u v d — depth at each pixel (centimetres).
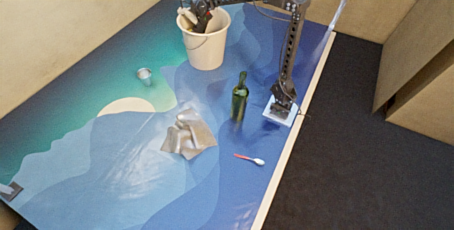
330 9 255.4
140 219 81.5
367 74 229.4
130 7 154.2
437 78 149.4
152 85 119.8
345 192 159.8
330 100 209.0
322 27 152.1
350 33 264.2
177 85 120.0
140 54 134.2
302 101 114.4
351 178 165.8
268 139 101.3
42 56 116.3
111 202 84.9
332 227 146.6
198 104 112.6
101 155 96.0
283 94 95.1
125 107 111.1
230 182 89.8
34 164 93.4
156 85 119.8
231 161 95.0
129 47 137.9
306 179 165.0
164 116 108.2
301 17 71.6
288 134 103.0
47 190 87.3
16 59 106.4
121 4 146.7
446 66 144.6
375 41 257.4
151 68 127.4
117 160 94.8
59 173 91.2
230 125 105.5
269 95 116.5
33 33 108.3
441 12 156.9
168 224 80.7
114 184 88.9
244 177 91.0
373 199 157.2
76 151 97.0
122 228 79.8
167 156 96.0
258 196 86.7
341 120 196.0
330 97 211.1
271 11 163.1
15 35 102.2
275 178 91.2
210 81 121.9
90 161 94.4
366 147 180.8
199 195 86.7
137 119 107.0
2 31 97.4
